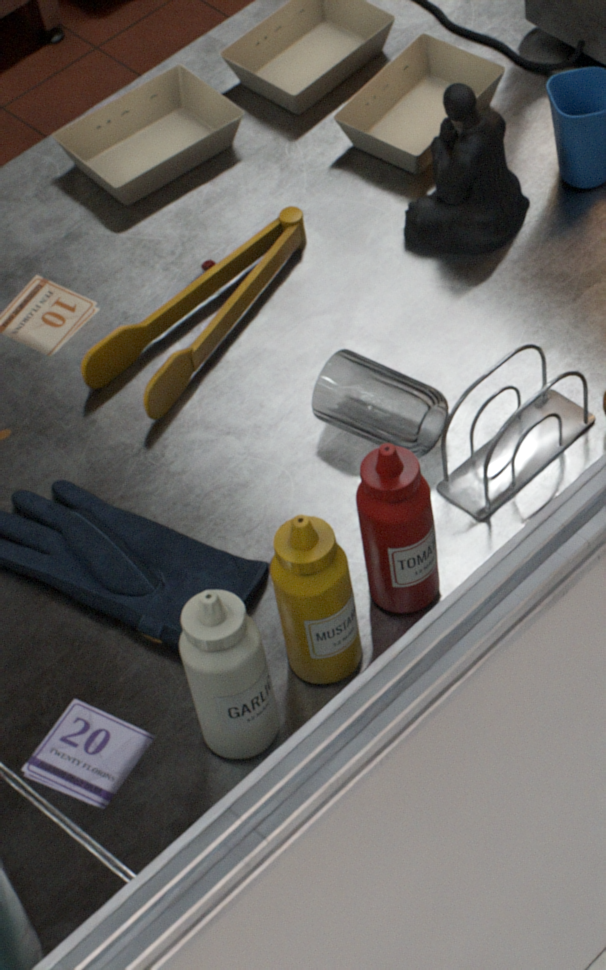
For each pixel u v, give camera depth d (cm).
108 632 166.7
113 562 167.7
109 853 154.5
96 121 199.3
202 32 355.0
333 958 127.3
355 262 192.3
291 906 118.7
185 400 181.8
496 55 210.3
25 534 170.9
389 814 122.6
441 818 129.1
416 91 206.8
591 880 158.0
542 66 208.2
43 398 181.9
